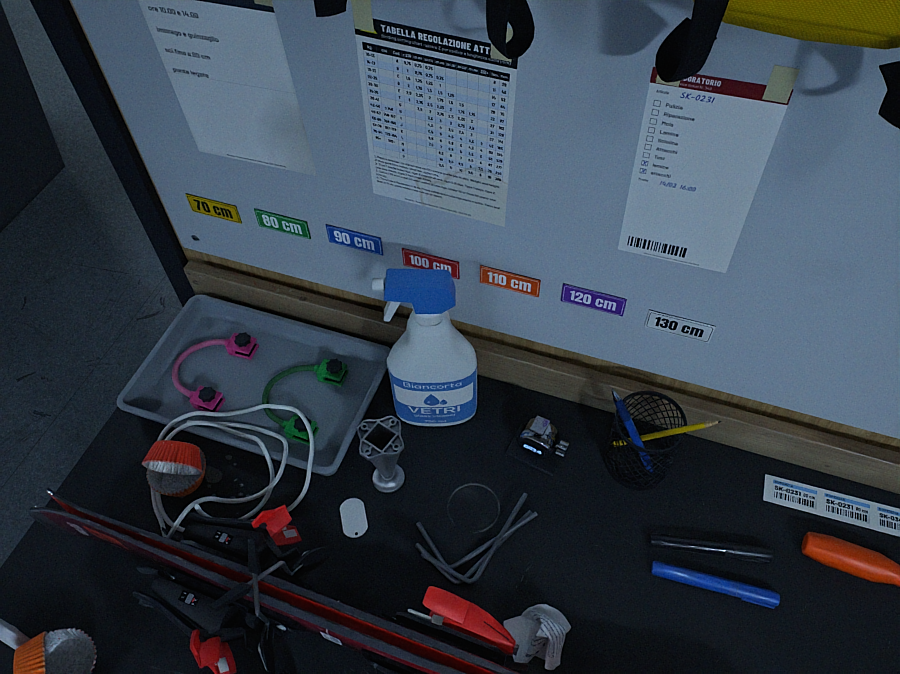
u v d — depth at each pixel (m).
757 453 0.962
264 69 0.752
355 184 0.836
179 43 0.763
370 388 0.997
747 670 0.814
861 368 0.794
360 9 0.661
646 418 0.985
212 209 0.958
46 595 0.876
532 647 0.809
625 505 0.926
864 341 0.763
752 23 0.501
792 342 0.798
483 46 0.648
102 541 0.886
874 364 0.783
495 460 0.964
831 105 0.587
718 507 0.922
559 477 0.949
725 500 0.927
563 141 0.697
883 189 0.627
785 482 0.939
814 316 0.760
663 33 0.587
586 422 0.995
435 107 0.716
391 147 0.775
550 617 0.848
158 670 0.826
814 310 0.753
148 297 2.304
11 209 2.484
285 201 0.900
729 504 0.924
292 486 0.949
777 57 0.572
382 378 1.041
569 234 0.785
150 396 1.026
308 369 1.036
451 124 0.725
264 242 0.980
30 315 2.271
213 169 0.900
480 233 0.829
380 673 0.755
